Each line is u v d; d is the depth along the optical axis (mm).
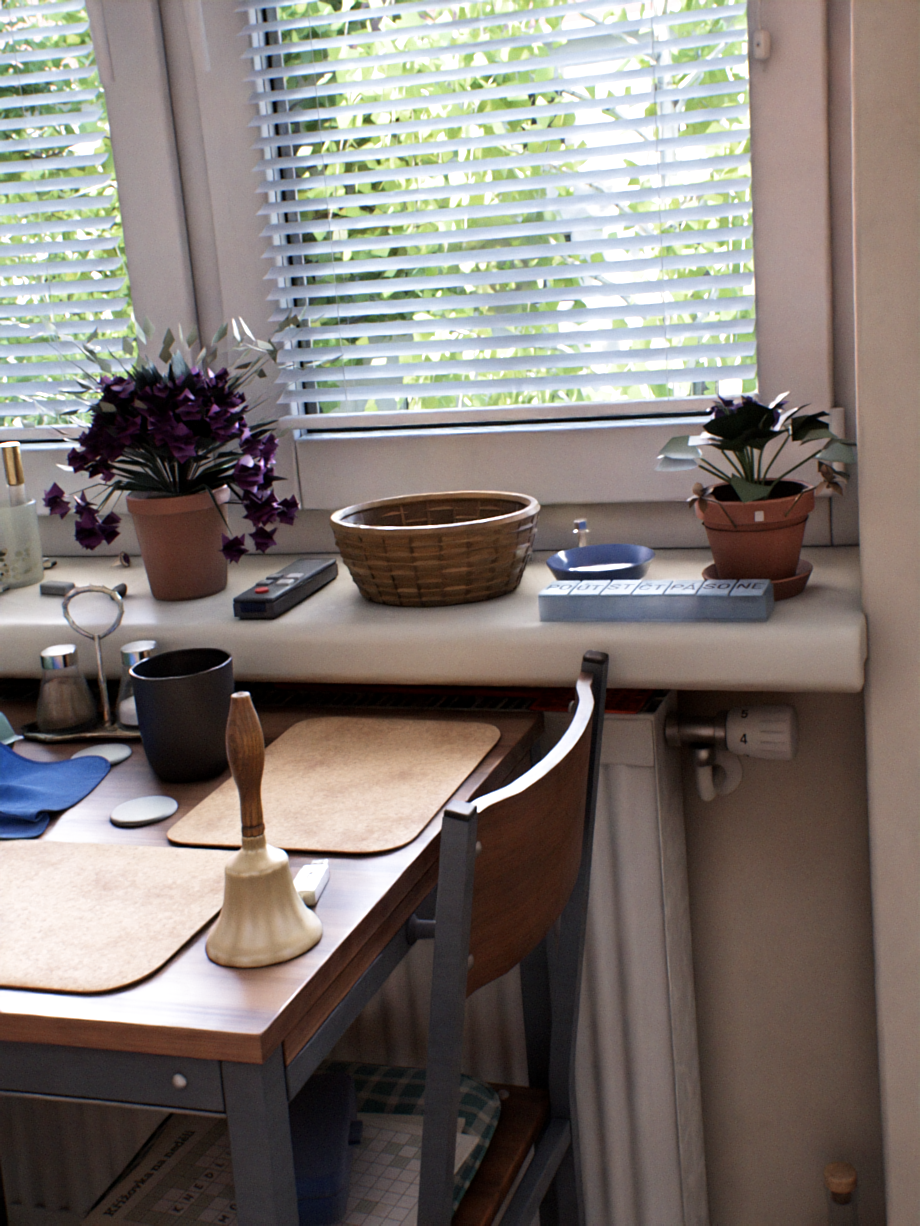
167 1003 1074
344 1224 1352
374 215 1740
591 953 1635
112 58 1813
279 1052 1054
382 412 1776
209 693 1449
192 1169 1451
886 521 1420
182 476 1744
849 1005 1683
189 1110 1084
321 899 1202
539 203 1669
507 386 1720
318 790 1408
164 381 1735
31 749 1607
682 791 1666
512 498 1680
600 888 1615
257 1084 1035
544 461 1742
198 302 1871
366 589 1637
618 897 1611
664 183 1628
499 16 1644
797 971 1694
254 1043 1024
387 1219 1352
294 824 1338
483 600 1612
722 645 1441
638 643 1468
